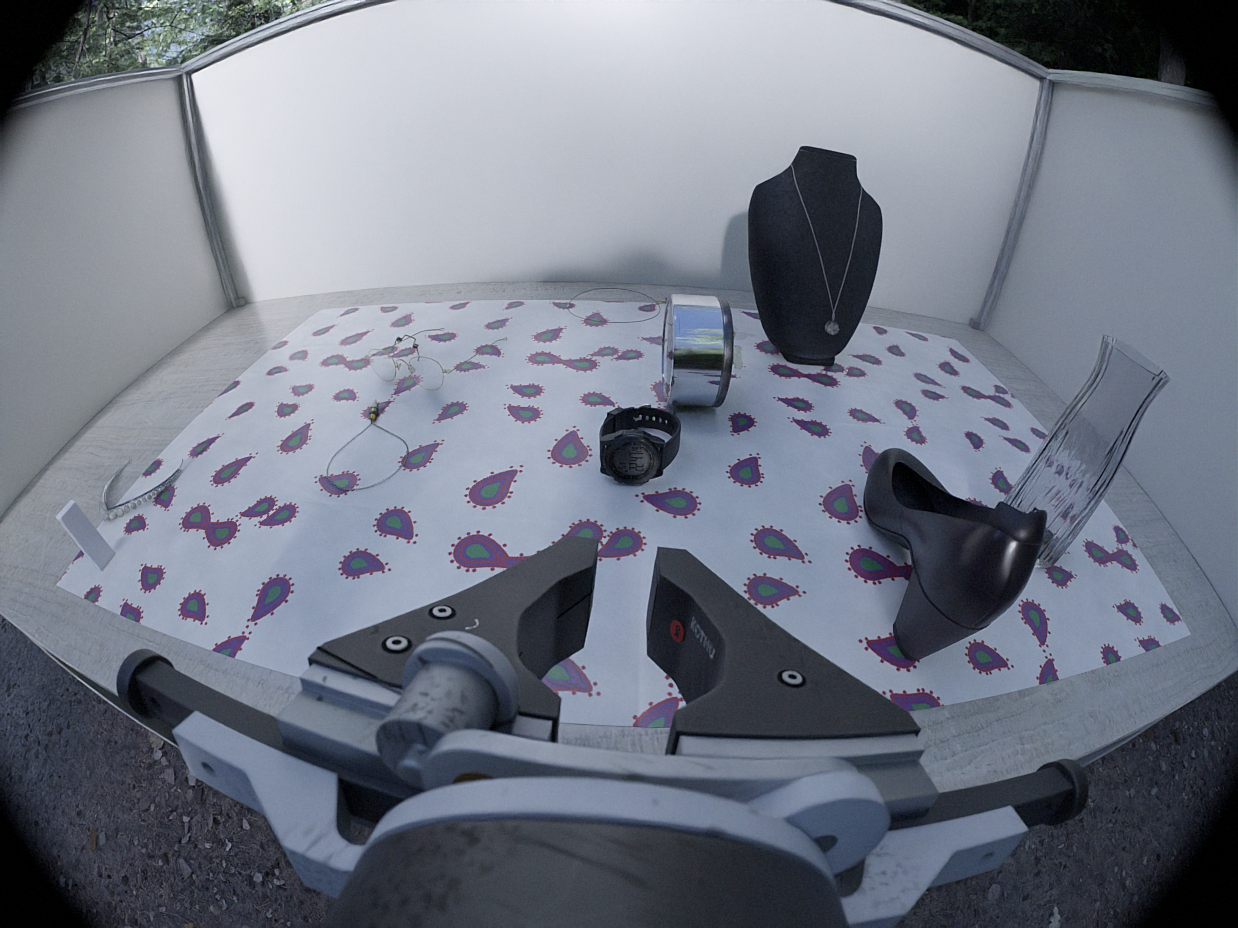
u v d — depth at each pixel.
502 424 0.463
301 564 0.318
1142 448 0.405
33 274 0.320
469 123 0.620
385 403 0.492
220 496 0.369
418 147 0.642
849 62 0.516
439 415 0.474
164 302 0.617
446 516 0.365
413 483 0.394
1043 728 0.212
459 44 0.531
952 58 0.470
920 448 0.450
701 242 0.744
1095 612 0.275
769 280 0.525
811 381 0.548
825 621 0.296
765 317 0.562
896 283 0.754
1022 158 0.550
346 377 0.540
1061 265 0.538
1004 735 0.215
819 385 0.541
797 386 0.537
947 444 0.458
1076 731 0.203
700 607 0.101
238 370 0.571
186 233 0.632
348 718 0.056
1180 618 0.248
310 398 0.503
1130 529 0.348
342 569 0.318
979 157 0.572
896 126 0.571
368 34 0.503
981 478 0.414
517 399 0.498
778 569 0.331
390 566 0.324
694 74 0.562
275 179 0.653
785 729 0.062
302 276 0.788
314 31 0.482
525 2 0.491
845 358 0.605
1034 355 0.634
